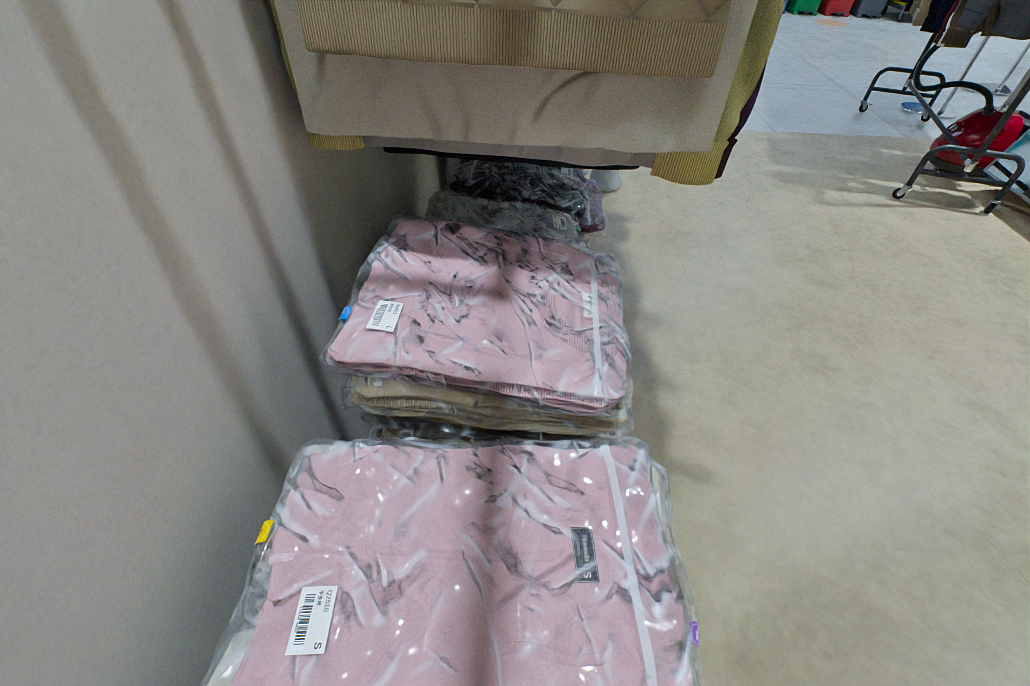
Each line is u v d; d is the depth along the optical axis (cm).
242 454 54.4
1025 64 407.3
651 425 132.5
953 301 176.1
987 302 176.4
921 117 303.3
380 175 104.6
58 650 32.6
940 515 116.9
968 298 177.7
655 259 187.9
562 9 45.1
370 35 47.6
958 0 203.5
